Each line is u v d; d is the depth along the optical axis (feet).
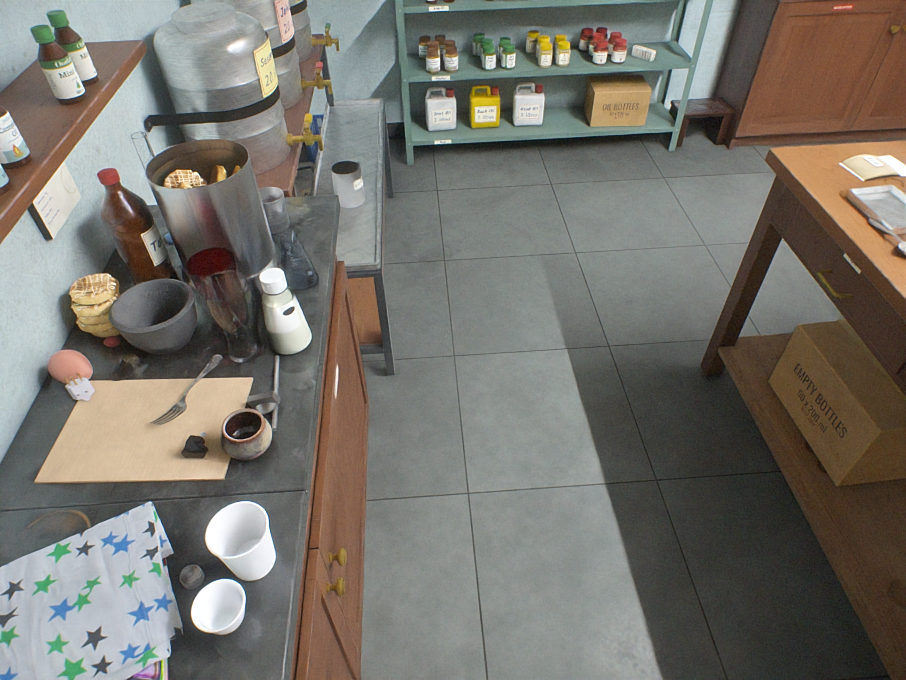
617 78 10.968
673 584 5.589
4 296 3.361
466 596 5.555
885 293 4.254
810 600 5.458
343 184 6.989
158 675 2.441
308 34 7.738
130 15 5.100
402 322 8.153
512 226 9.665
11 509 3.037
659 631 5.302
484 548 5.877
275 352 3.762
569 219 9.765
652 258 9.002
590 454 6.607
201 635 2.585
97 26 4.548
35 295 3.629
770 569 5.666
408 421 6.980
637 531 5.964
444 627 5.368
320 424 4.169
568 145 11.490
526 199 10.208
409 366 7.585
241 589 2.551
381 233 6.850
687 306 8.245
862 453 5.296
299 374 3.628
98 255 4.361
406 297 8.511
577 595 5.538
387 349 7.161
